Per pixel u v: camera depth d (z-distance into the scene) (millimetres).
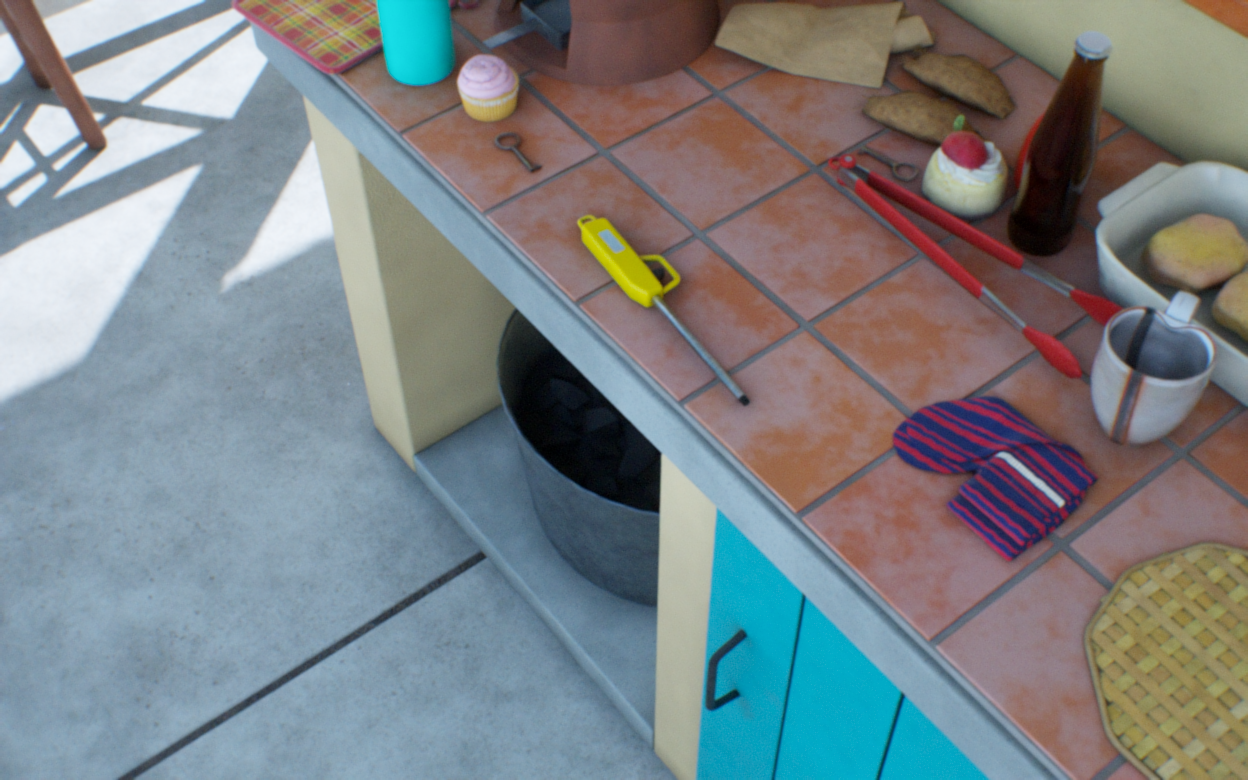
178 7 2956
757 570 1316
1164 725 1062
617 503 1775
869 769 1330
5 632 2028
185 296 2440
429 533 2135
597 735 1929
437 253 1920
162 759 1909
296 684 1976
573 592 2012
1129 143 1480
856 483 1206
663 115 1507
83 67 2831
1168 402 1155
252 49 2868
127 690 1971
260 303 2430
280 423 2266
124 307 2424
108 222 2554
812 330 1319
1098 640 1106
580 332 1333
